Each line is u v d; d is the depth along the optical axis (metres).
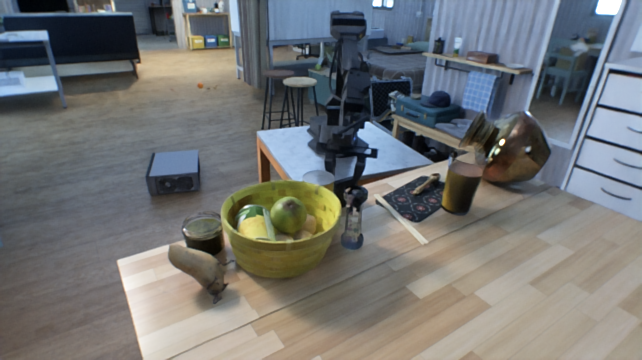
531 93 2.530
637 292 0.715
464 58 2.828
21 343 1.634
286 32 5.074
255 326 0.622
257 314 0.645
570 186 1.986
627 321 0.651
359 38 1.043
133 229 2.405
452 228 0.891
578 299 0.695
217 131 4.037
